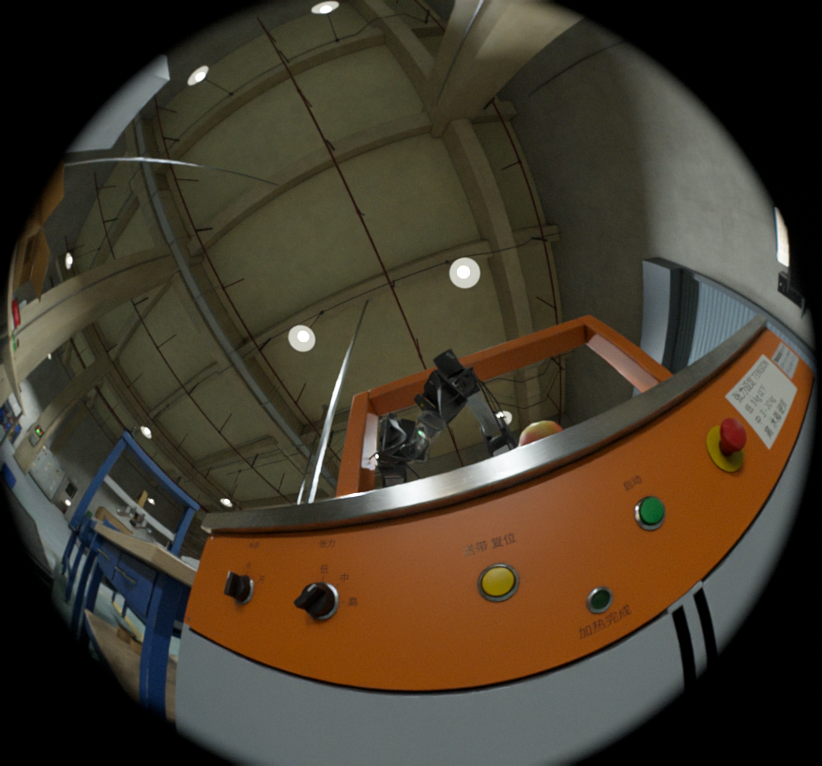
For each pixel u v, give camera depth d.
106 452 7.323
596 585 0.113
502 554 0.170
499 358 0.858
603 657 0.063
